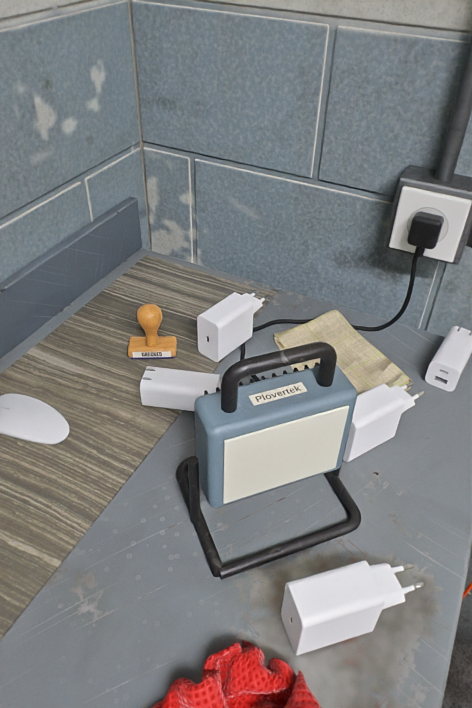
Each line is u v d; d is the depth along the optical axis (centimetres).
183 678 42.0
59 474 59.1
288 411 46.4
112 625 47.7
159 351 72.4
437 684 44.9
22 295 73.0
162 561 52.3
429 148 70.6
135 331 77.8
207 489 49.9
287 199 83.7
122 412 66.1
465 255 76.6
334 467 53.8
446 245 70.7
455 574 52.1
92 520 55.0
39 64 66.4
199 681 44.6
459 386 71.5
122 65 79.8
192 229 95.7
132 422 64.9
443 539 54.8
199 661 45.7
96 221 83.6
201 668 45.3
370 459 62.1
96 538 53.9
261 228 88.8
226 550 53.3
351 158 75.8
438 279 80.8
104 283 87.2
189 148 86.2
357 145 74.4
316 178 80.2
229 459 46.6
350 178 77.5
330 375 47.6
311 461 51.6
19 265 73.7
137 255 93.8
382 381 70.5
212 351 72.5
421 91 67.2
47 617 48.1
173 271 89.8
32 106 67.4
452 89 65.7
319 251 86.5
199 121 82.8
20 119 66.4
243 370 43.3
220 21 73.0
